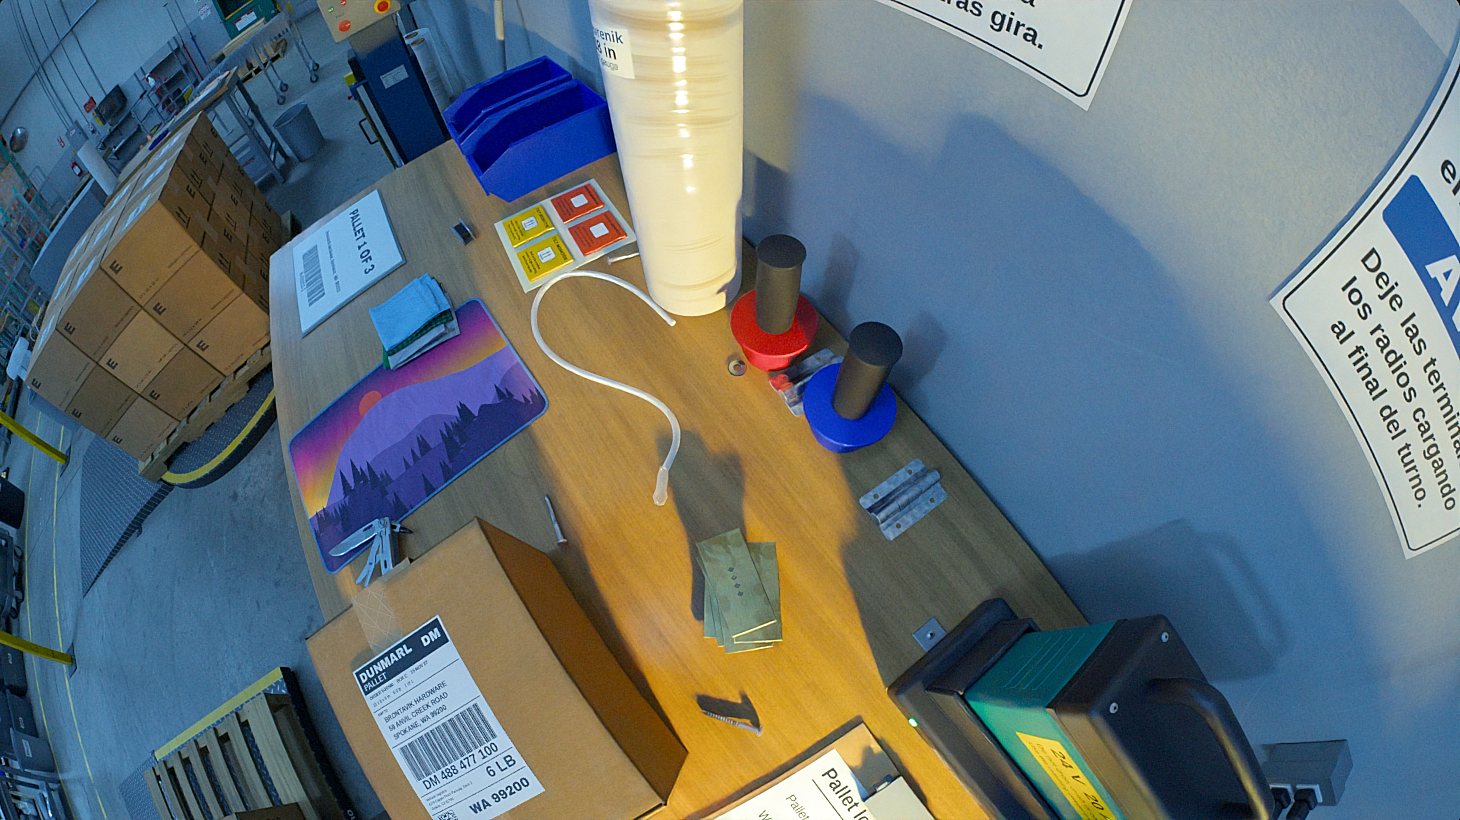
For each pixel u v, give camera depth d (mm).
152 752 860
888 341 422
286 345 652
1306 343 162
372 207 781
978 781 366
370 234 745
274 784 837
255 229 1546
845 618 484
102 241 811
